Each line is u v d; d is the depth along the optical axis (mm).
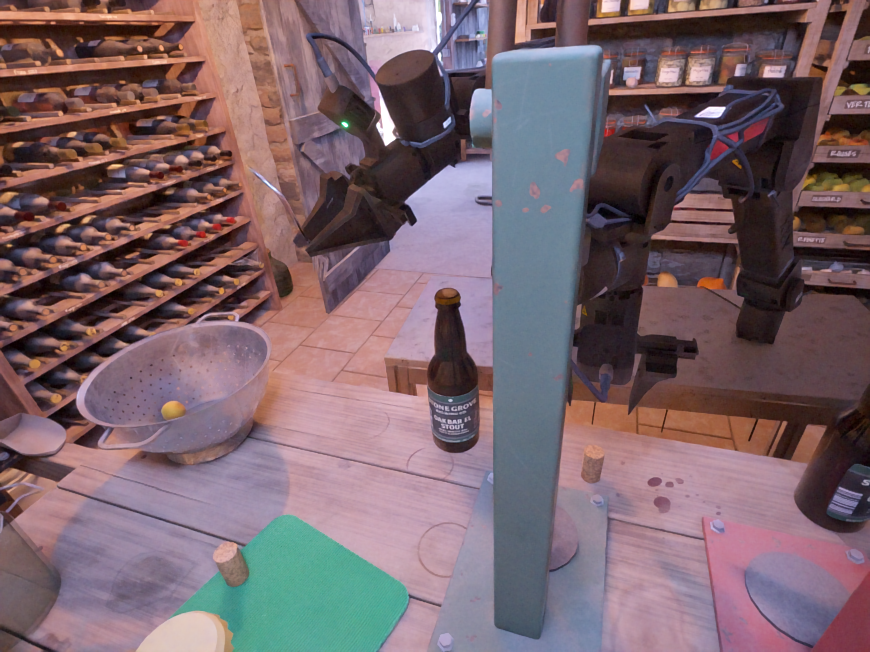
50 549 550
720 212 2134
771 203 550
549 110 199
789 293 702
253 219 2553
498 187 223
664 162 383
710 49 1930
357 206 456
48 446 799
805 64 1770
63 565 532
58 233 1830
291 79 2198
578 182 210
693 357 470
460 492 585
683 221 2229
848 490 476
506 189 222
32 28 1741
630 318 455
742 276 722
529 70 193
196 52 2155
